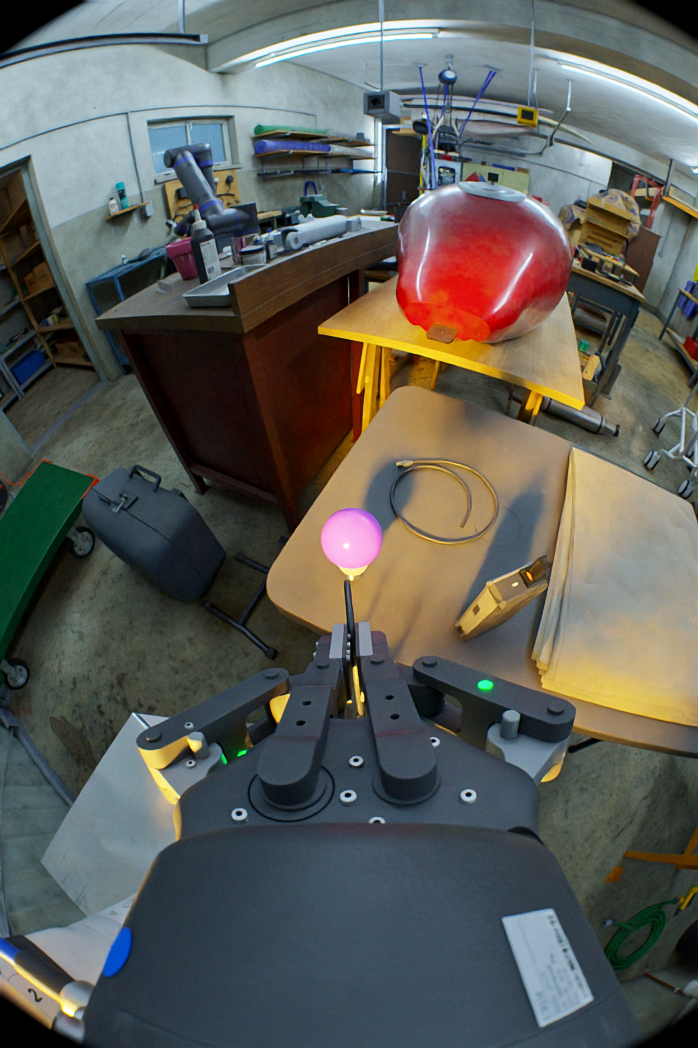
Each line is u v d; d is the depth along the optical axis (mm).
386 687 91
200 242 590
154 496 931
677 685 280
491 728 81
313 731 73
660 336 2876
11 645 966
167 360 834
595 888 491
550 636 341
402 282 544
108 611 1106
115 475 988
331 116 2067
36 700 855
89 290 1450
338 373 1165
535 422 1686
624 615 340
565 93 977
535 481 485
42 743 760
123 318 645
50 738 782
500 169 3742
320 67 1251
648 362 2385
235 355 664
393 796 55
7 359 2047
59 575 1182
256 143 1658
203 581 1073
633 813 637
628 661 309
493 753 74
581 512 423
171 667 1006
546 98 1271
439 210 504
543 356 660
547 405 1670
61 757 750
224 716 86
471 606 310
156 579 903
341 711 115
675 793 628
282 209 2593
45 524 1043
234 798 56
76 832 212
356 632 146
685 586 350
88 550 1231
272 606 1142
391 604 384
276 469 974
